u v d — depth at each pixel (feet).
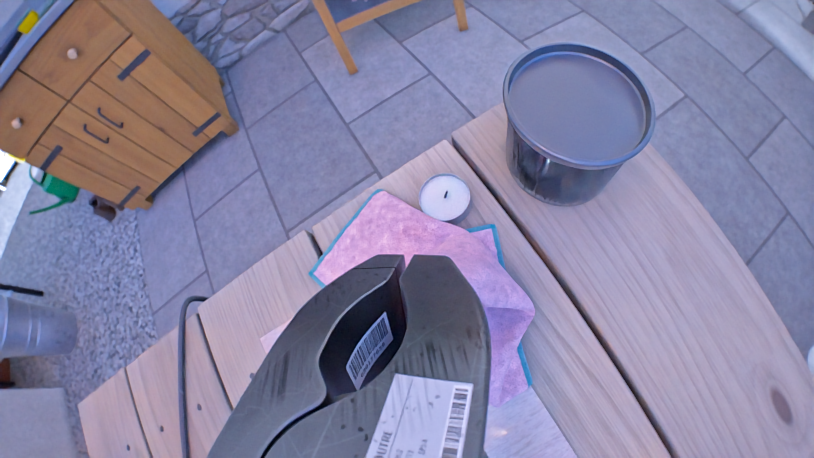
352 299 0.357
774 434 0.484
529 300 0.665
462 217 0.815
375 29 4.582
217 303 0.913
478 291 0.568
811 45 2.982
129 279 4.232
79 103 2.592
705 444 0.533
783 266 2.426
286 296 0.872
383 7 3.640
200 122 3.919
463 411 0.222
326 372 0.294
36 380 4.235
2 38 2.231
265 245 3.809
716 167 2.930
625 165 0.784
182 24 3.987
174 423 0.824
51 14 1.764
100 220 4.884
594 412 0.631
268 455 0.199
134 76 2.840
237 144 4.446
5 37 2.251
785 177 2.661
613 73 0.616
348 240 0.873
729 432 0.524
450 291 0.359
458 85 3.926
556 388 0.669
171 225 4.304
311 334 0.307
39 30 1.778
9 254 5.919
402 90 4.076
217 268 3.874
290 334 0.308
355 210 0.907
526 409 0.665
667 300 0.664
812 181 2.541
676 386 0.599
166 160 4.019
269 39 5.135
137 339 3.866
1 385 4.092
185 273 3.977
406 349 0.282
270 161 4.187
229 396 0.816
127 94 2.938
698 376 0.590
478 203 0.840
